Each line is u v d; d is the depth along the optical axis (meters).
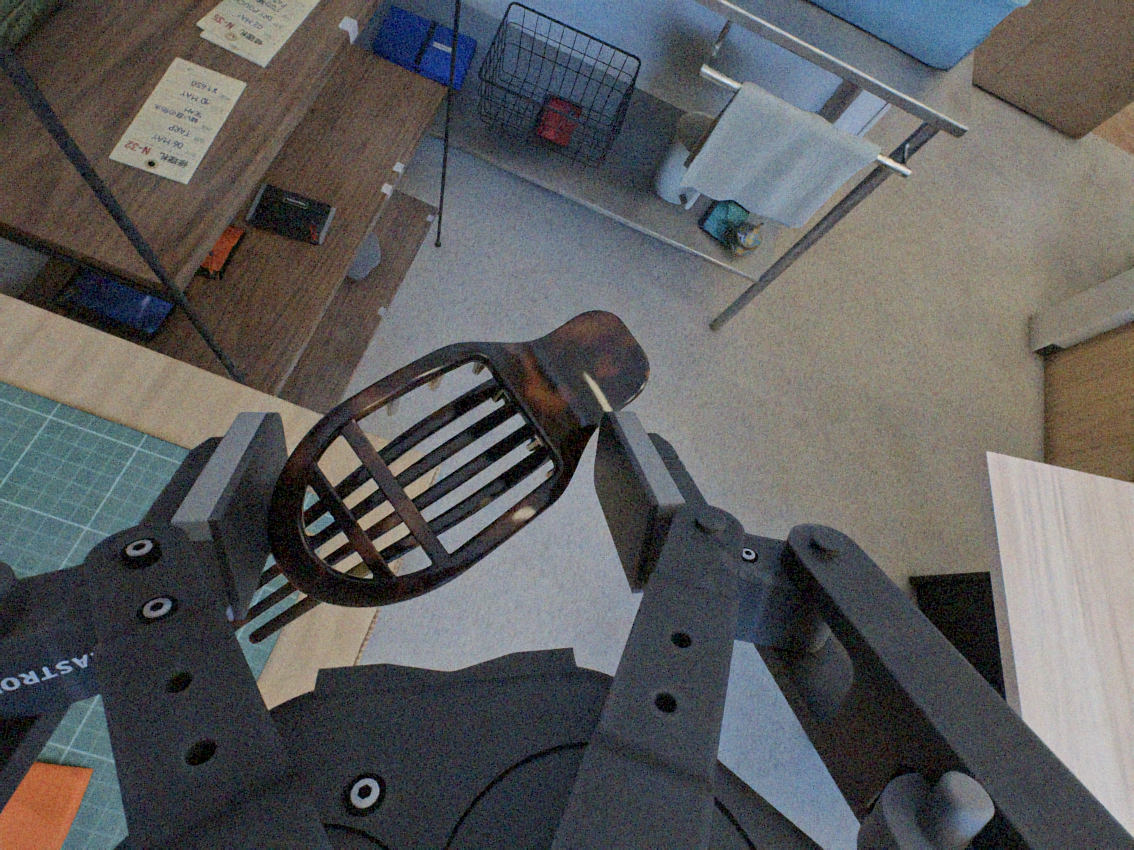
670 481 0.109
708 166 0.987
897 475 1.553
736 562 0.090
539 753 0.062
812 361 1.597
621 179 1.317
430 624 1.149
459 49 1.268
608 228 1.558
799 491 1.459
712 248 1.323
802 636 0.098
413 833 0.054
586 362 0.141
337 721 0.063
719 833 0.057
